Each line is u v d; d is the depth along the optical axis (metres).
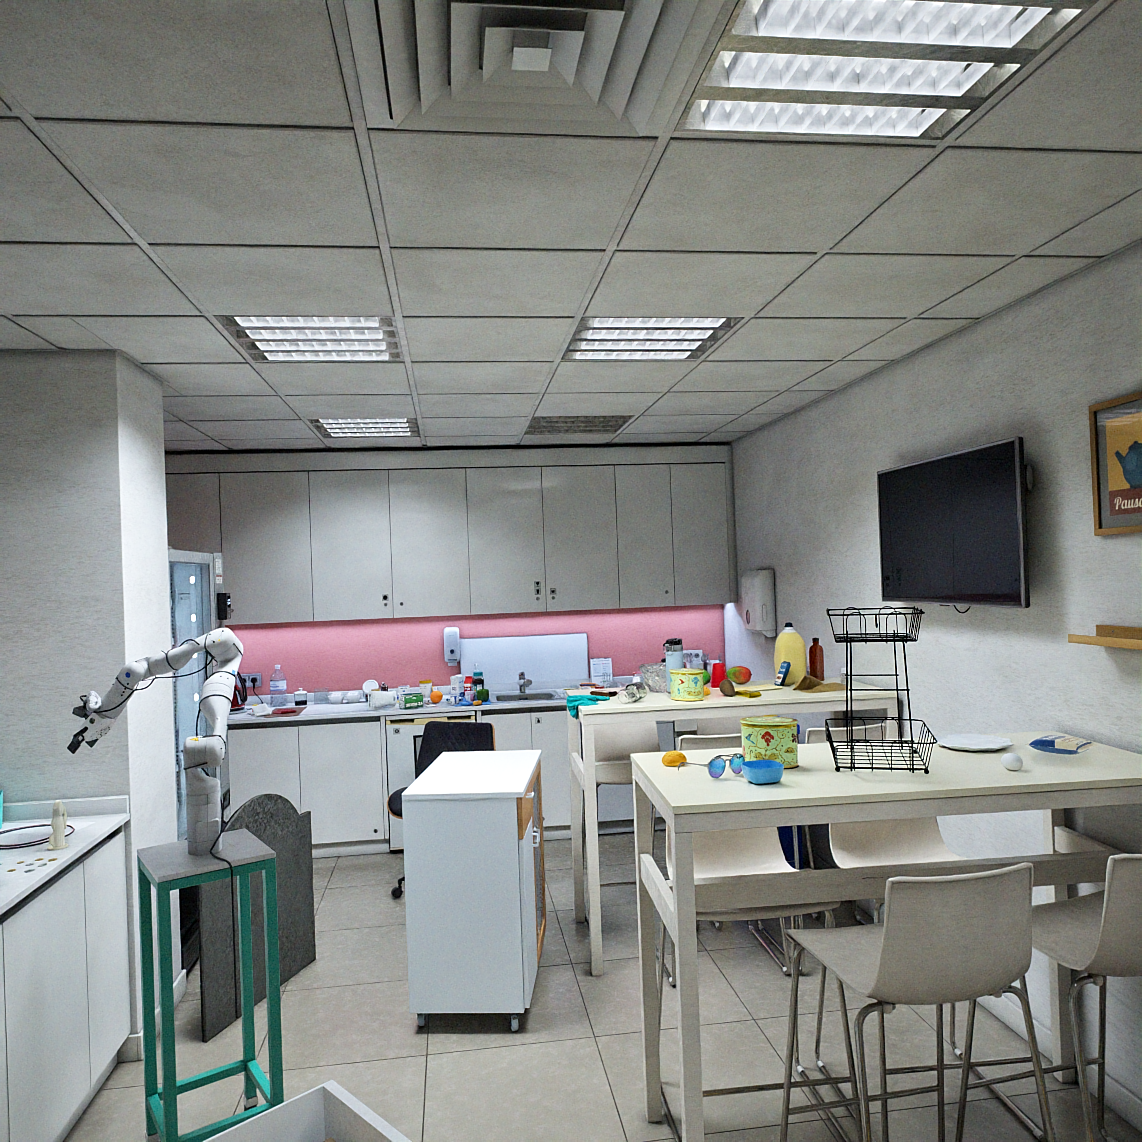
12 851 2.684
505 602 5.700
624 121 1.627
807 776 2.313
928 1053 2.948
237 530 5.483
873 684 4.035
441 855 3.187
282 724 5.288
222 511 5.473
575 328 3.074
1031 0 1.358
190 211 1.991
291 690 5.830
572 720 4.176
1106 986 2.427
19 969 2.335
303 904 3.793
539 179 1.895
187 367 3.386
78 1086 2.662
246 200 1.944
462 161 1.801
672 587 5.849
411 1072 2.948
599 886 3.609
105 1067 2.972
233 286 2.498
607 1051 3.033
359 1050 3.098
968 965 1.865
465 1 1.302
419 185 1.903
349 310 2.755
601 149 1.771
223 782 4.423
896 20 1.445
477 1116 2.693
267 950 2.452
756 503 5.486
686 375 3.861
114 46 1.378
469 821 3.181
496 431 5.133
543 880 3.852
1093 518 2.619
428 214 2.055
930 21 1.445
